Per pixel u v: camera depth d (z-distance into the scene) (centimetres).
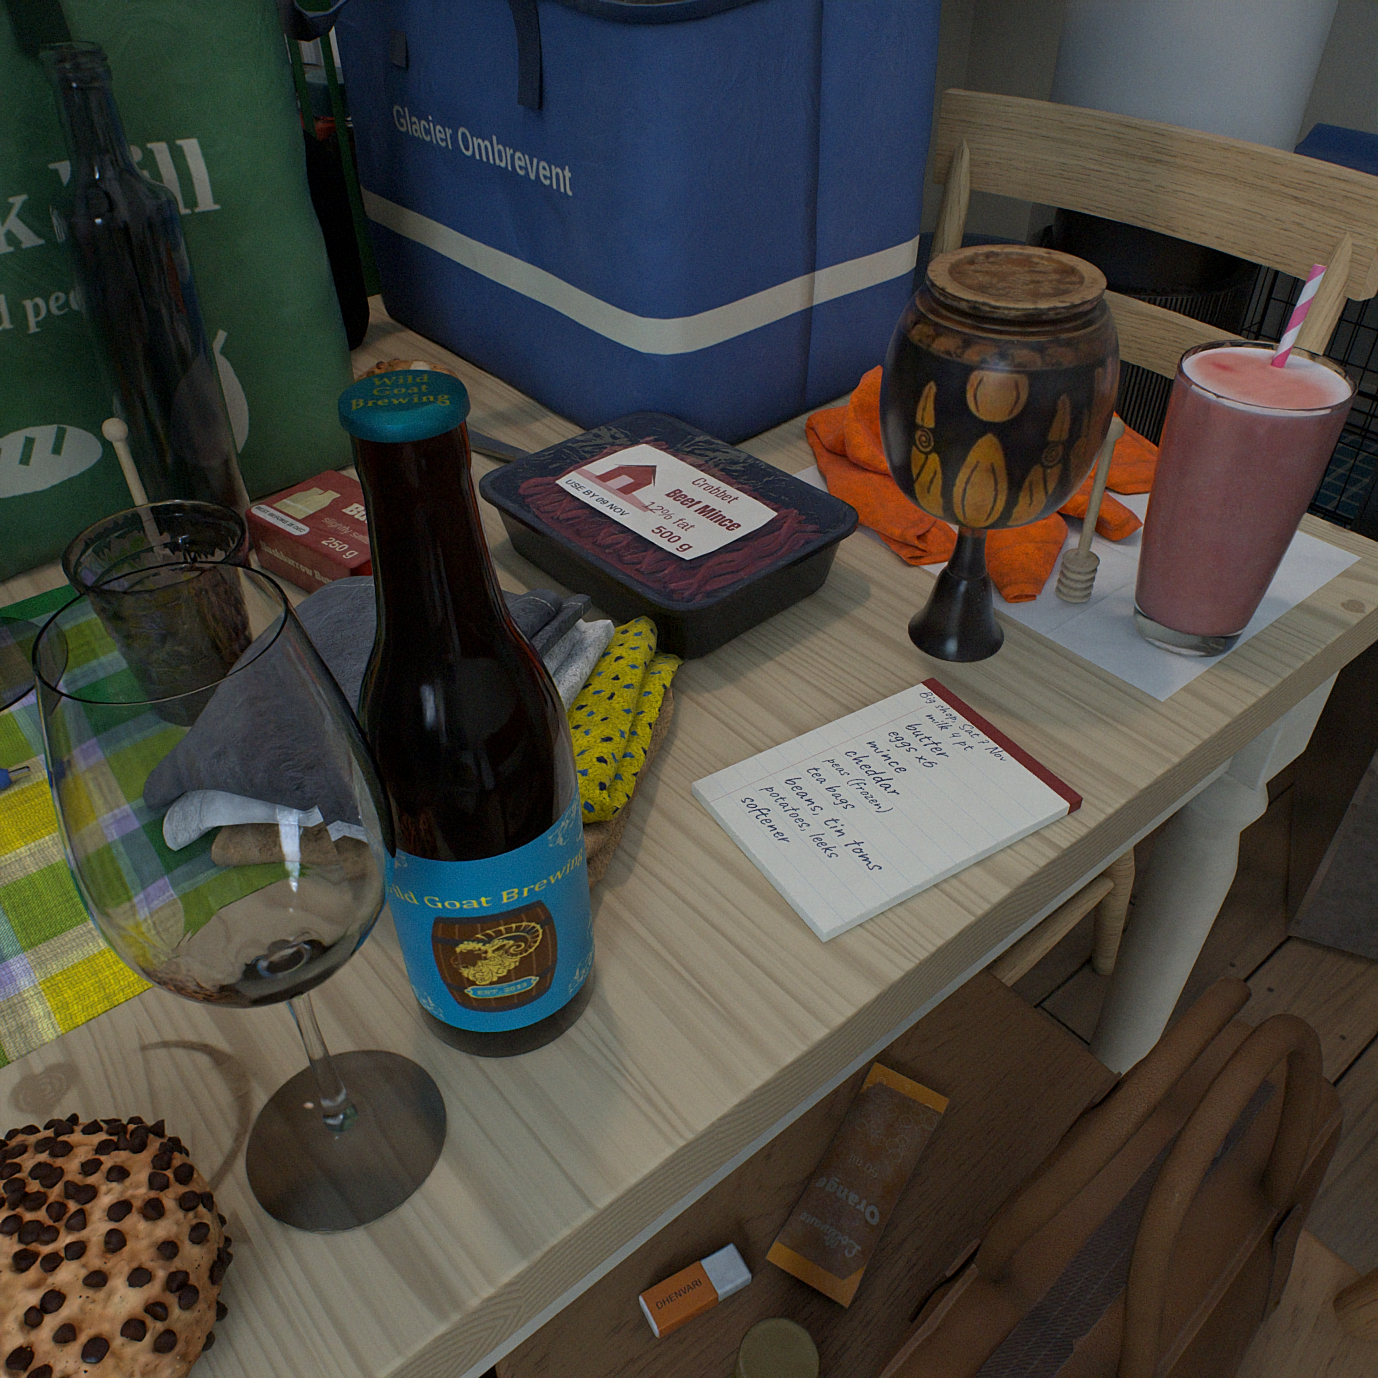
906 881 50.1
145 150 62.6
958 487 53.8
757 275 75.1
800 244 76.7
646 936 48.8
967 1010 81.1
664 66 64.0
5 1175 36.4
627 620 64.2
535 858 38.3
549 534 64.2
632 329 74.1
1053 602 67.1
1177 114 106.0
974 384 50.7
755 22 66.0
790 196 74.2
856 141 75.4
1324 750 146.4
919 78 76.2
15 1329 33.0
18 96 57.6
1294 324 55.9
